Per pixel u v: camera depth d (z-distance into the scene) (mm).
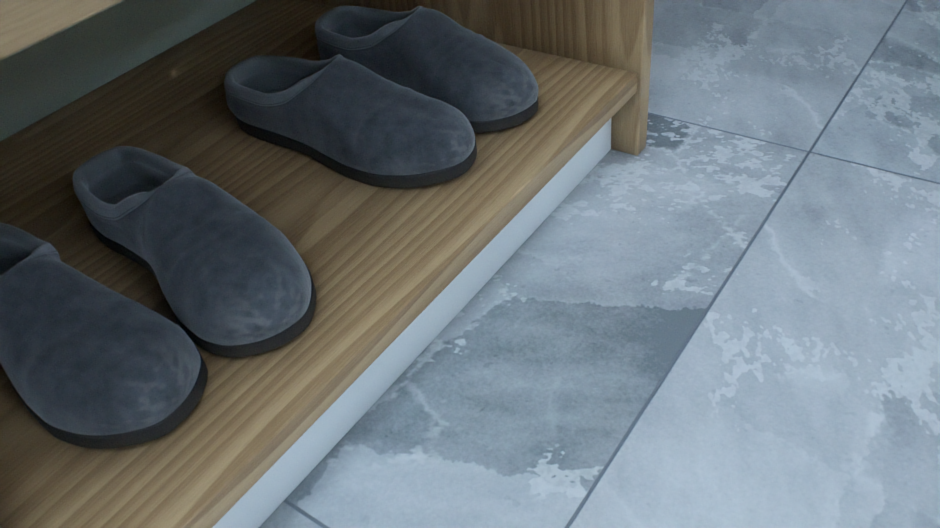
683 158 841
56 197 732
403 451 600
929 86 893
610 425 597
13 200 736
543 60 828
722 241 737
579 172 819
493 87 708
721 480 553
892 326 640
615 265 729
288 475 573
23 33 294
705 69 974
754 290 686
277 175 719
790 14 1058
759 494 542
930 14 1017
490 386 638
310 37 931
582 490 559
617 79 782
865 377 605
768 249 723
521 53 844
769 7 1080
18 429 525
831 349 629
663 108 919
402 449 601
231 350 542
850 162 805
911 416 575
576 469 572
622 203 795
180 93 860
